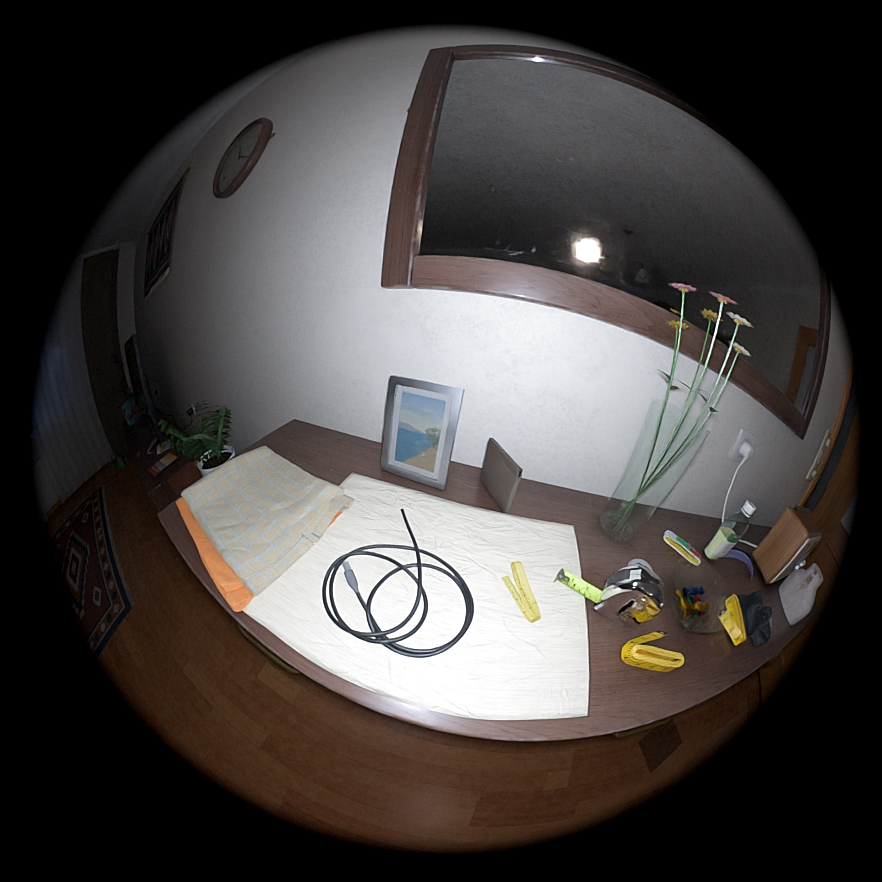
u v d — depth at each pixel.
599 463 0.435
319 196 0.300
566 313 0.331
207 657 0.375
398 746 0.346
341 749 0.285
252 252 0.392
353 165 0.254
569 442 0.435
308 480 0.348
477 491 0.423
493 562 0.293
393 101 0.141
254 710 0.291
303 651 0.154
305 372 0.529
